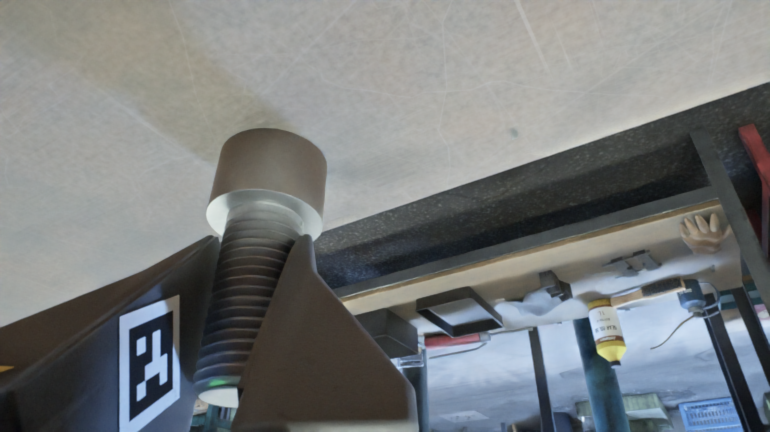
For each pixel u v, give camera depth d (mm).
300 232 135
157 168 149
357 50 114
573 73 120
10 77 120
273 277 120
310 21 108
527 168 1534
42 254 191
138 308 92
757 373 3318
